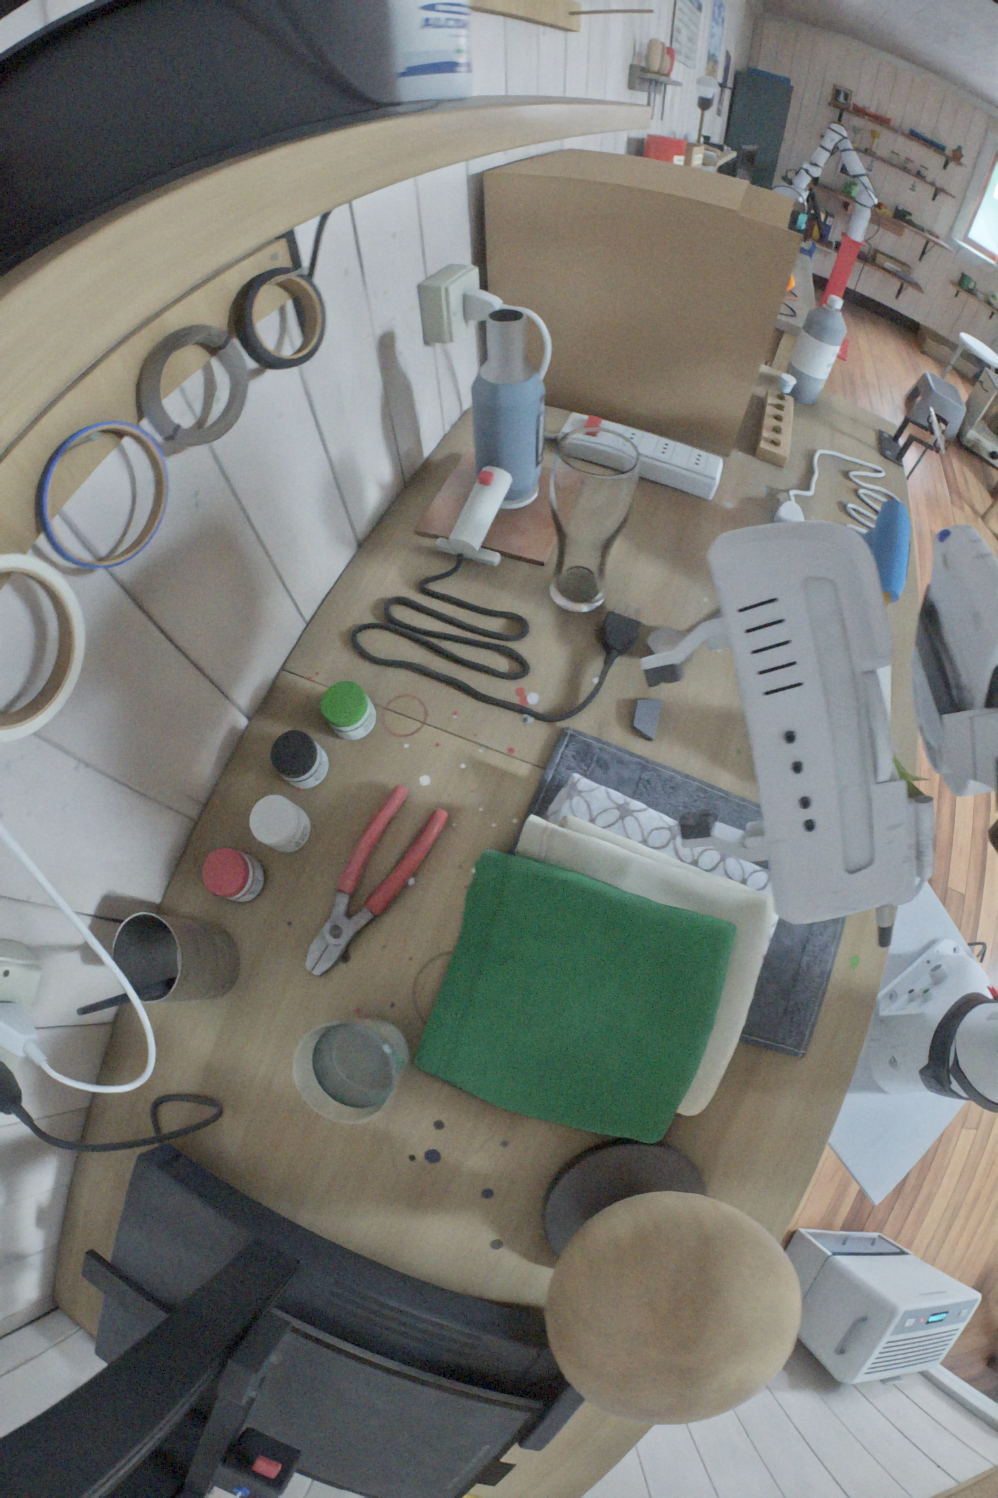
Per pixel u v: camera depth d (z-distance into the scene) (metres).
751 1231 0.199
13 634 0.218
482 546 0.550
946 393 1.761
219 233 0.054
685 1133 0.364
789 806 0.240
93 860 0.336
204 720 0.427
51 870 0.293
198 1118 0.363
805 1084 0.373
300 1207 0.339
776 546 0.208
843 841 0.234
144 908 0.411
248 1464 0.101
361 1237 0.331
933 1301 0.441
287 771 0.432
